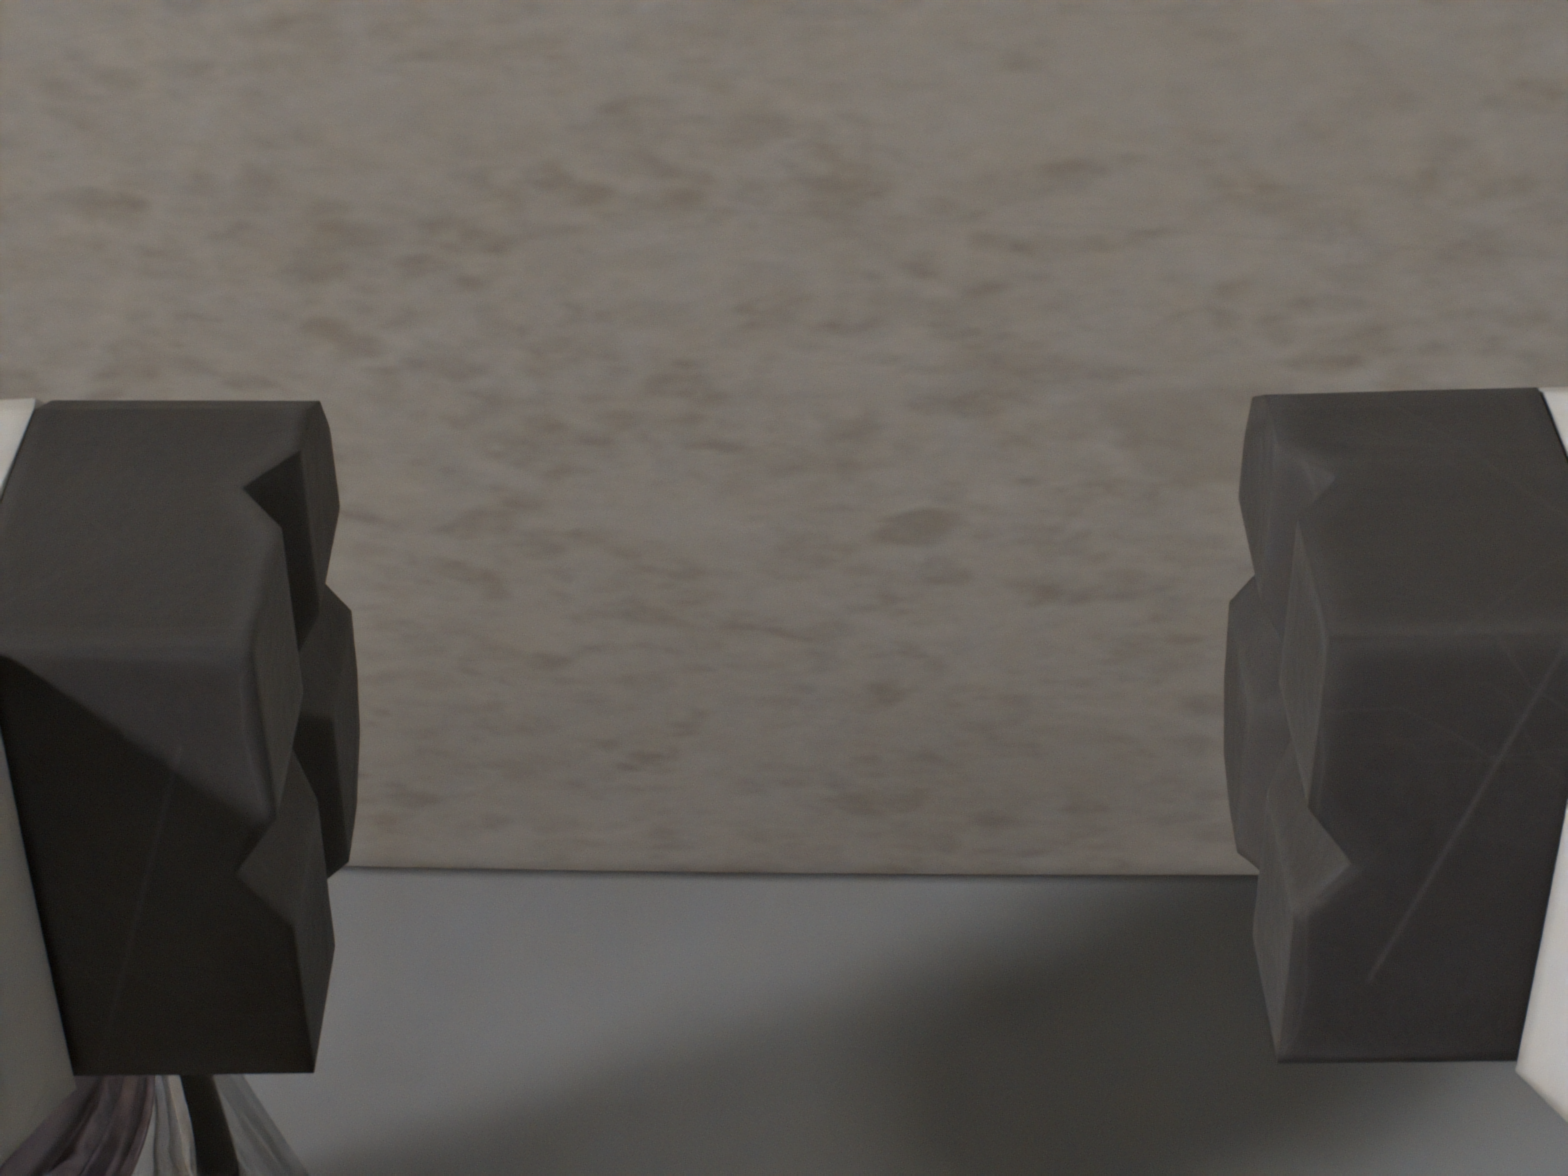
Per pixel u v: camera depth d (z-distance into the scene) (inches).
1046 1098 10.18
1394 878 3.77
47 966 3.79
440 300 9.56
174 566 3.68
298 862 3.88
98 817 3.68
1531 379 9.70
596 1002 10.46
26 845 3.70
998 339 9.64
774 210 9.18
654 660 11.16
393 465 10.26
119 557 3.70
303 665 4.16
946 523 10.43
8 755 3.62
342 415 10.05
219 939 3.80
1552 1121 10.03
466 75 8.75
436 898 10.72
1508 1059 3.95
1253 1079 10.18
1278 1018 3.94
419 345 9.75
